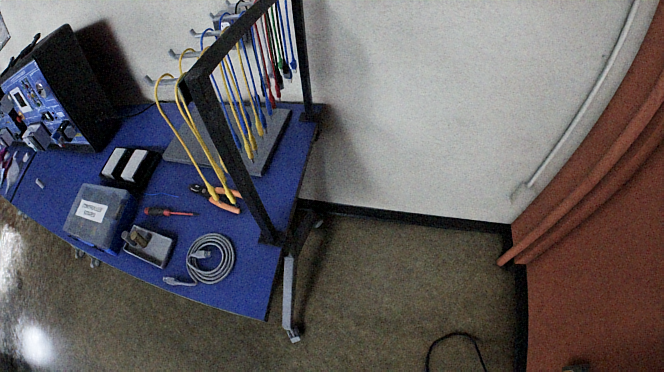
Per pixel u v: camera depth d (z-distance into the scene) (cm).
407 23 60.3
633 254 49.5
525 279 115.6
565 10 43.2
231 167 37.3
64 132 63.2
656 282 36.8
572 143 78.0
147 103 95.4
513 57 60.3
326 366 107.2
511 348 105.8
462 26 57.4
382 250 136.5
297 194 66.8
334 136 100.1
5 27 40.6
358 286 127.2
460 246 136.4
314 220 133.2
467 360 105.4
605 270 61.7
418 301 122.4
